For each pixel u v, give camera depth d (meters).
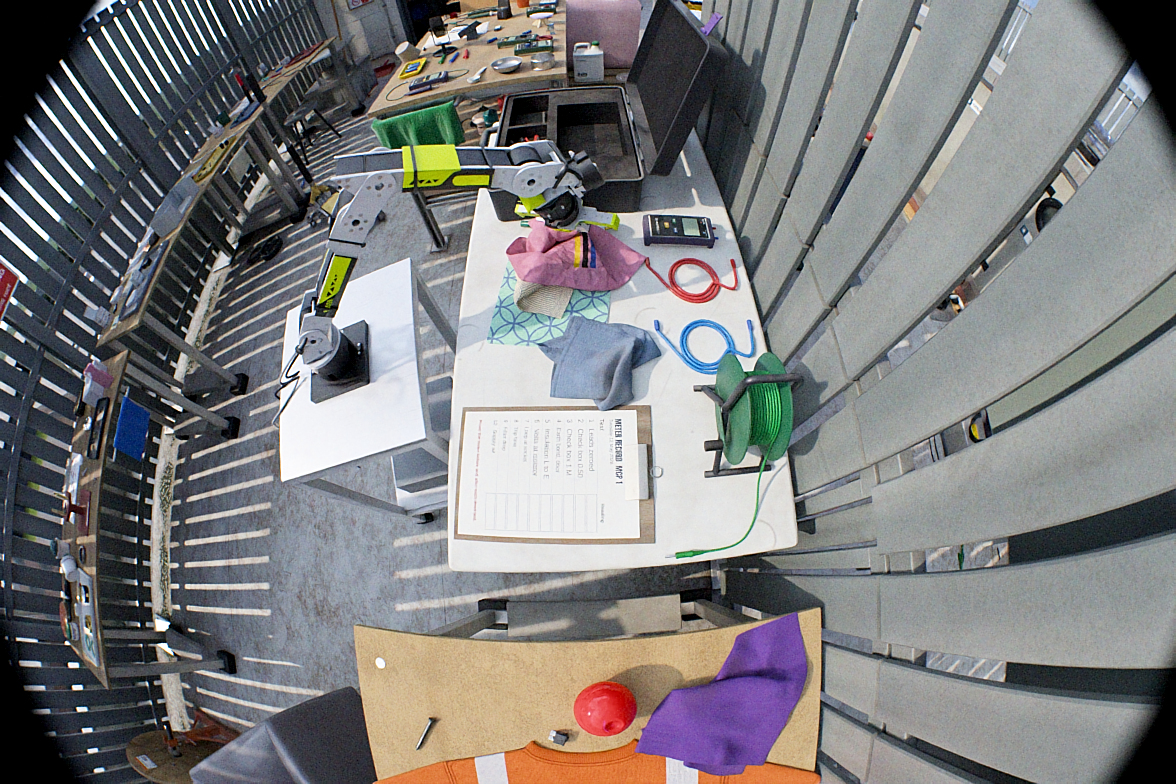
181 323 1.556
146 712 0.683
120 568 0.906
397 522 1.381
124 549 0.972
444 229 1.840
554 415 0.717
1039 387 0.239
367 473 1.443
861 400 0.477
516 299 0.763
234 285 1.849
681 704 0.474
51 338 0.522
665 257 0.832
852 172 1.126
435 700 0.504
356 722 0.781
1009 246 1.216
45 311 0.478
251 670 1.120
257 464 1.456
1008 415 0.290
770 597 0.788
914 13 0.180
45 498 0.473
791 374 0.500
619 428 0.707
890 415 0.412
